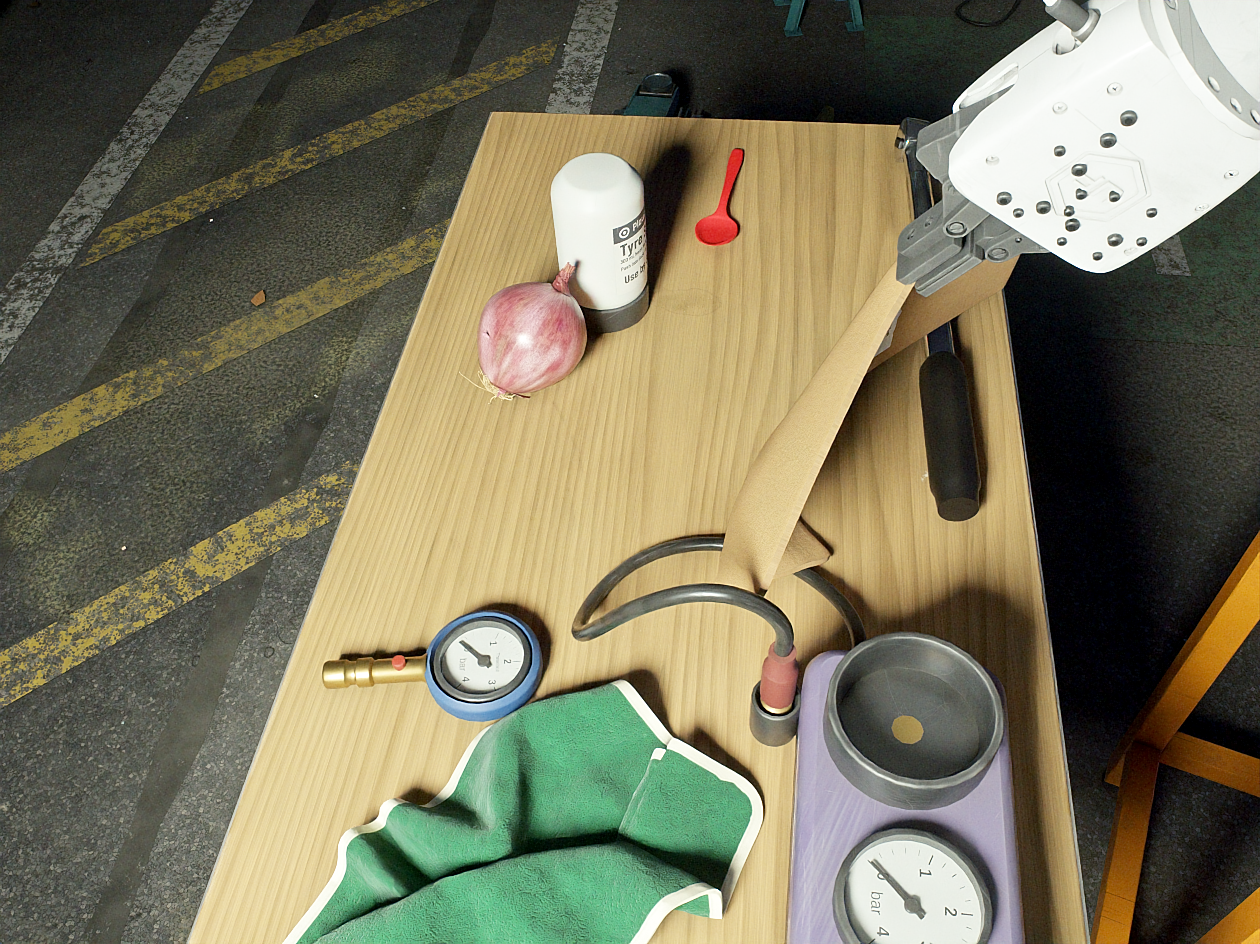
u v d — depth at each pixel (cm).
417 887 57.1
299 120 244.6
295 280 209.0
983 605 67.9
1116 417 178.2
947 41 254.2
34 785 144.9
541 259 91.0
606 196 76.1
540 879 55.2
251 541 169.3
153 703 152.1
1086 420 178.1
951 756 54.2
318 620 69.3
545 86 249.0
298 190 227.6
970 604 68.0
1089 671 149.1
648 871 54.9
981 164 45.0
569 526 73.2
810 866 51.1
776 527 55.2
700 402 79.9
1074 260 48.7
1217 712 144.4
